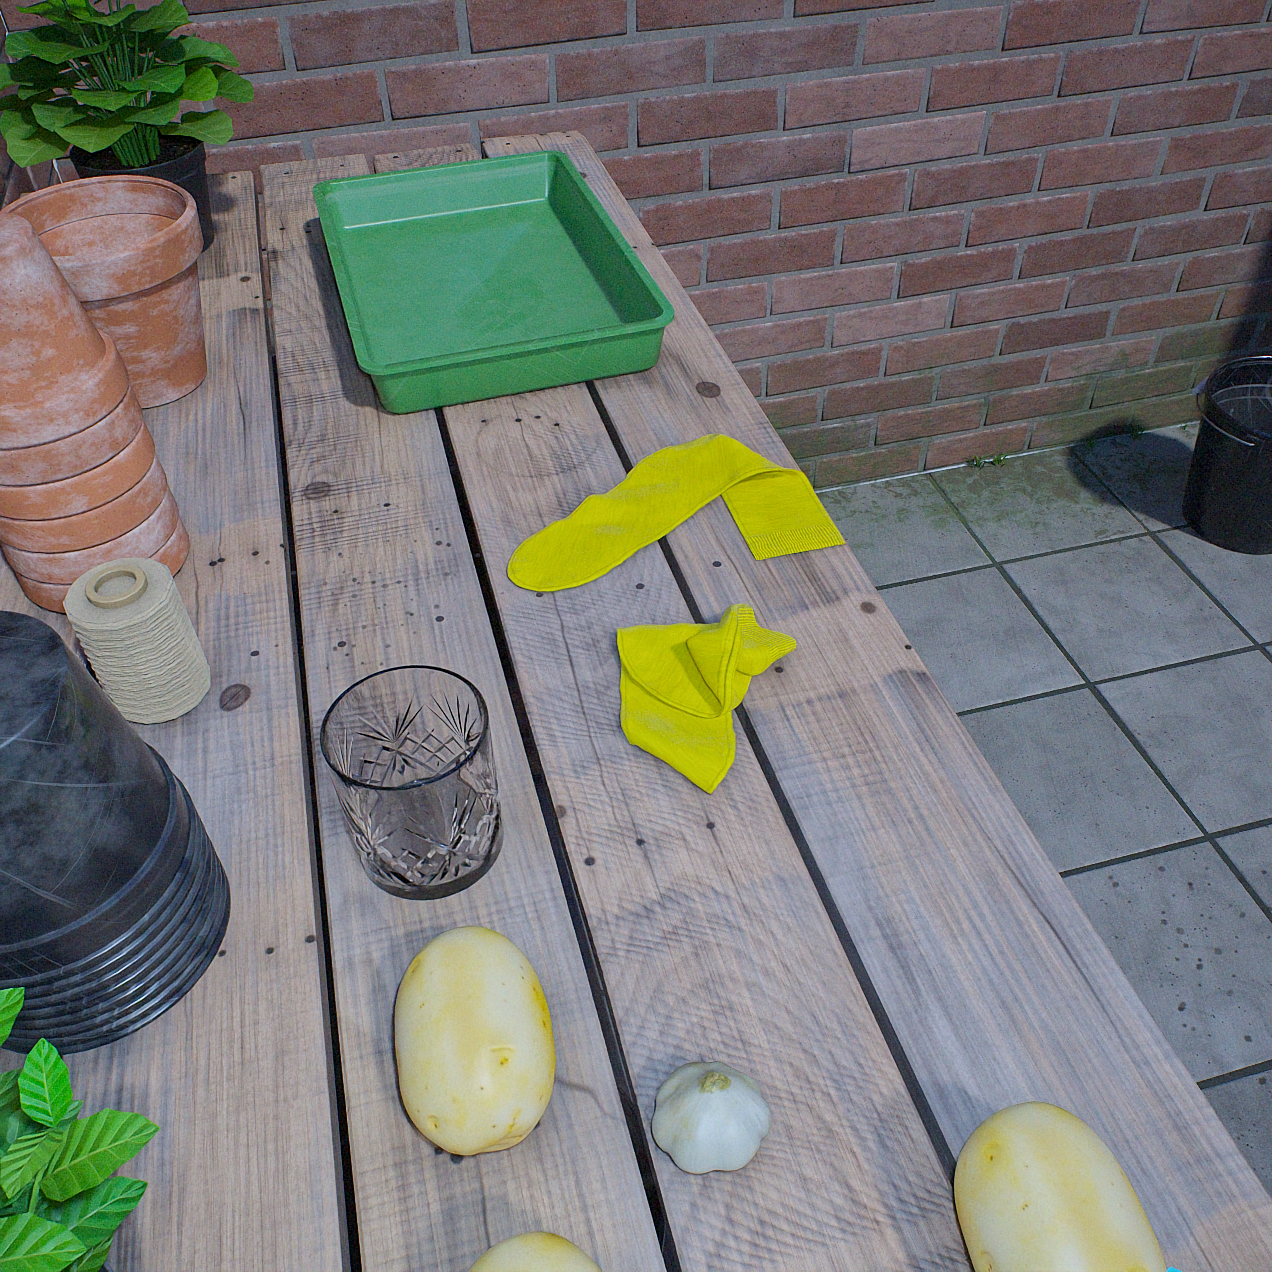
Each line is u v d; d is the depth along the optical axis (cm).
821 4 157.7
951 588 198.0
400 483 83.9
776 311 189.1
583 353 90.7
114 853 48.3
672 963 55.4
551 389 92.8
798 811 61.8
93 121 97.9
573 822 61.6
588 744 65.5
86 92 96.4
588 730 66.3
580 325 99.2
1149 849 158.6
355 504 82.2
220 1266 46.1
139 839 49.5
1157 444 227.3
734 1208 47.3
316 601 74.8
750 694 68.1
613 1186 48.1
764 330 190.9
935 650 187.0
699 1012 53.6
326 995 56.5
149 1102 51.0
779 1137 49.4
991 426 219.1
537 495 82.5
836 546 77.8
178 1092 51.3
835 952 55.7
